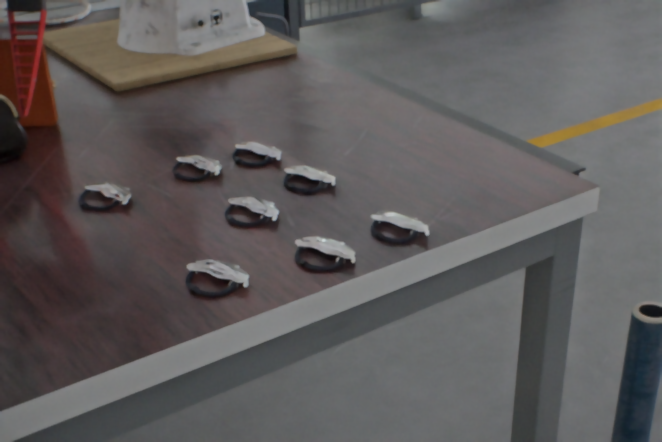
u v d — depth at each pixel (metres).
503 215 1.025
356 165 1.130
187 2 1.419
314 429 2.135
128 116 1.252
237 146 1.151
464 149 1.175
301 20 4.373
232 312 0.856
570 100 3.927
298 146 1.176
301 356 0.922
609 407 2.217
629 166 3.374
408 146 1.180
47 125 1.218
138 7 1.412
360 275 0.914
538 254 1.088
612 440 2.019
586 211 1.093
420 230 0.973
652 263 2.791
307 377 2.299
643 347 1.858
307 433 2.123
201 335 0.824
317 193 1.064
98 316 0.847
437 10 5.043
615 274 2.734
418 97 1.335
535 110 3.826
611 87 4.066
